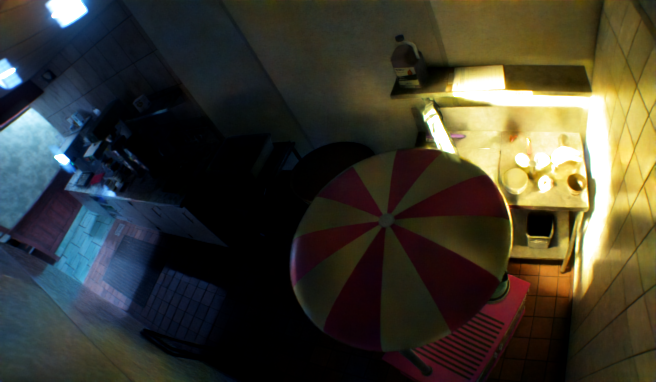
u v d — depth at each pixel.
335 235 0.894
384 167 0.981
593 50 1.355
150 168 3.309
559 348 1.822
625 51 0.963
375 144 2.624
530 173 1.731
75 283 2.652
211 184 2.893
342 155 2.578
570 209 1.557
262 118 2.814
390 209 0.866
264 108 2.701
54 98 3.917
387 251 0.800
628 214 0.956
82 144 4.363
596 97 1.415
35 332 0.703
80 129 3.765
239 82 2.536
